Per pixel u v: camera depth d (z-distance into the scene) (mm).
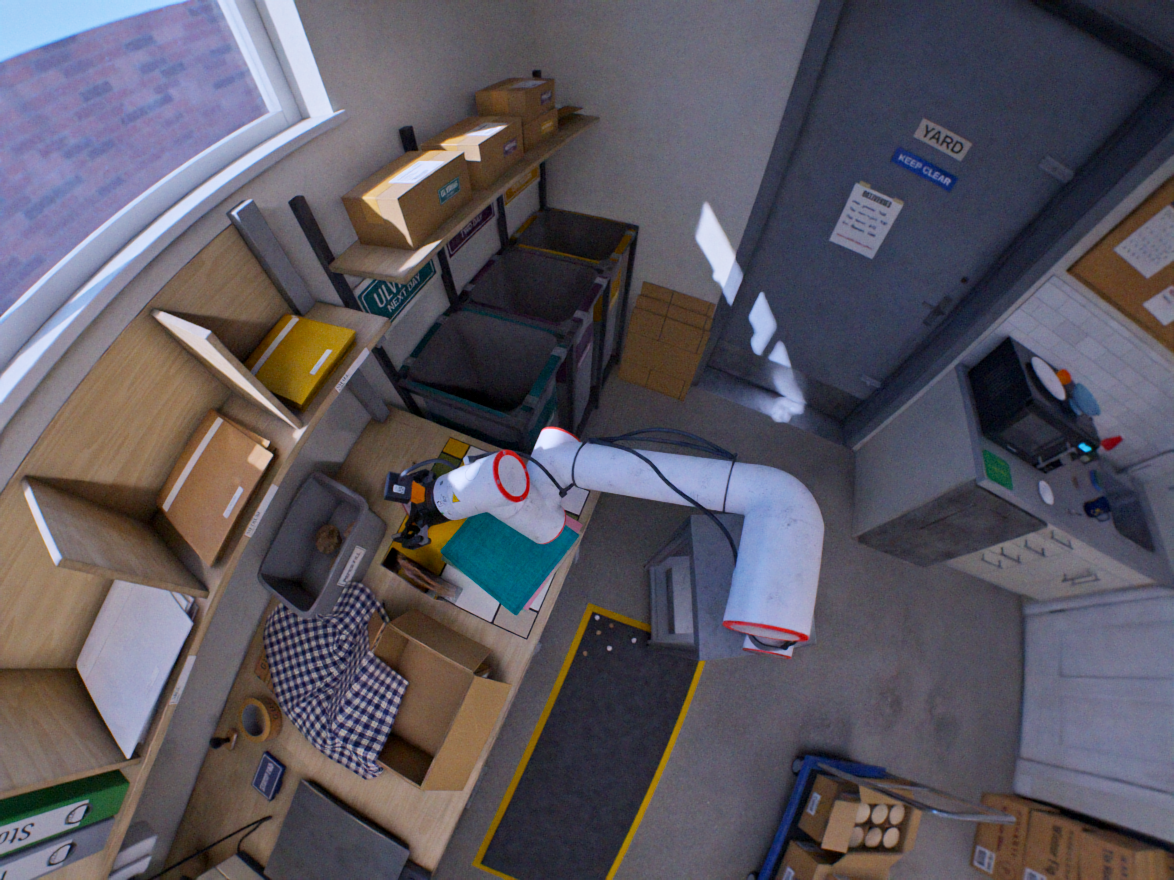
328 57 404
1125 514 928
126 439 354
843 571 1685
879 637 1518
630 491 591
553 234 1547
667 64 816
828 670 1469
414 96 628
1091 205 485
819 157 975
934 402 1326
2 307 912
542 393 1026
